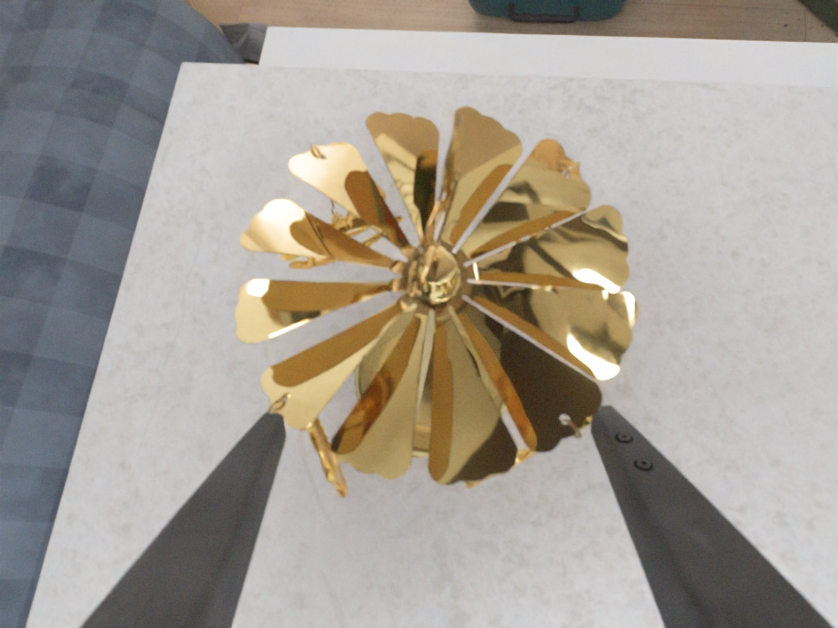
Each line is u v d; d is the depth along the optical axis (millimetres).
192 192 345
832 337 286
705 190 313
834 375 281
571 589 266
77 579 289
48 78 778
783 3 1301
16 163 720
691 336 293
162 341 320
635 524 112
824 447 272
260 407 304
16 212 702
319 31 372
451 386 115
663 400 285
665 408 284
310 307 118
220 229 336
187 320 322
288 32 374
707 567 93
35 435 666
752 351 288
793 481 269
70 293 703
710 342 291
